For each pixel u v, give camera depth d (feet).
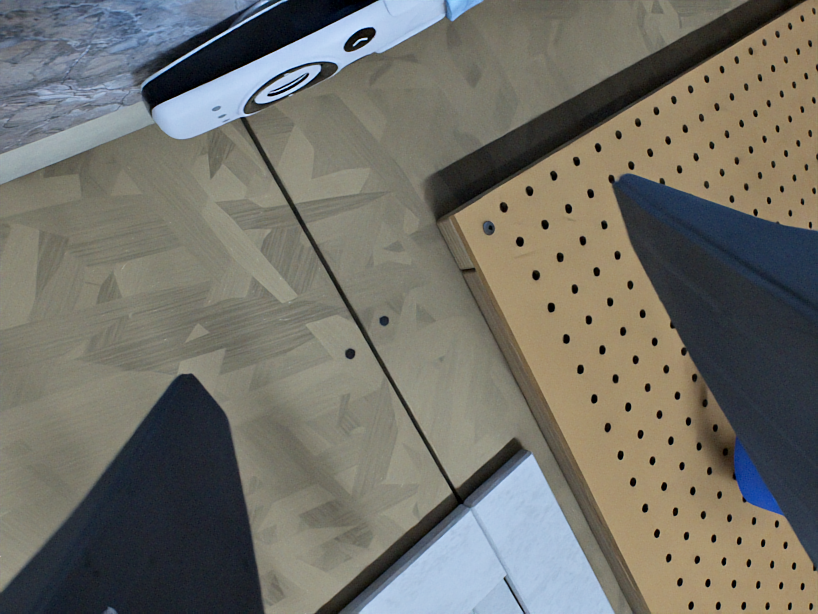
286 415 1.033
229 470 0.305
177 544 0.251
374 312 1.122
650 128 1.405
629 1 1.501
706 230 0.187
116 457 0.256
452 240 1.176
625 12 1.492
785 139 1.694
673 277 0.225
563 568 1.284
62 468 0.865
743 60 1.603
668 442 1.423
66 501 0.866
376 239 1.128
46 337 0.860
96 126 0.809
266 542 1.009
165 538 0.246
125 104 0.775
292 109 1.055
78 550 0.208
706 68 1.521
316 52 0.697
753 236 0.173
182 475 0.270
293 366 1.042
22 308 0.847
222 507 0.287
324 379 1.069
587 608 1.315
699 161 1.494
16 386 0.840
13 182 0.846
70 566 0.202
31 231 0.855
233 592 0.271
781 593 1.617
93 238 0.894
